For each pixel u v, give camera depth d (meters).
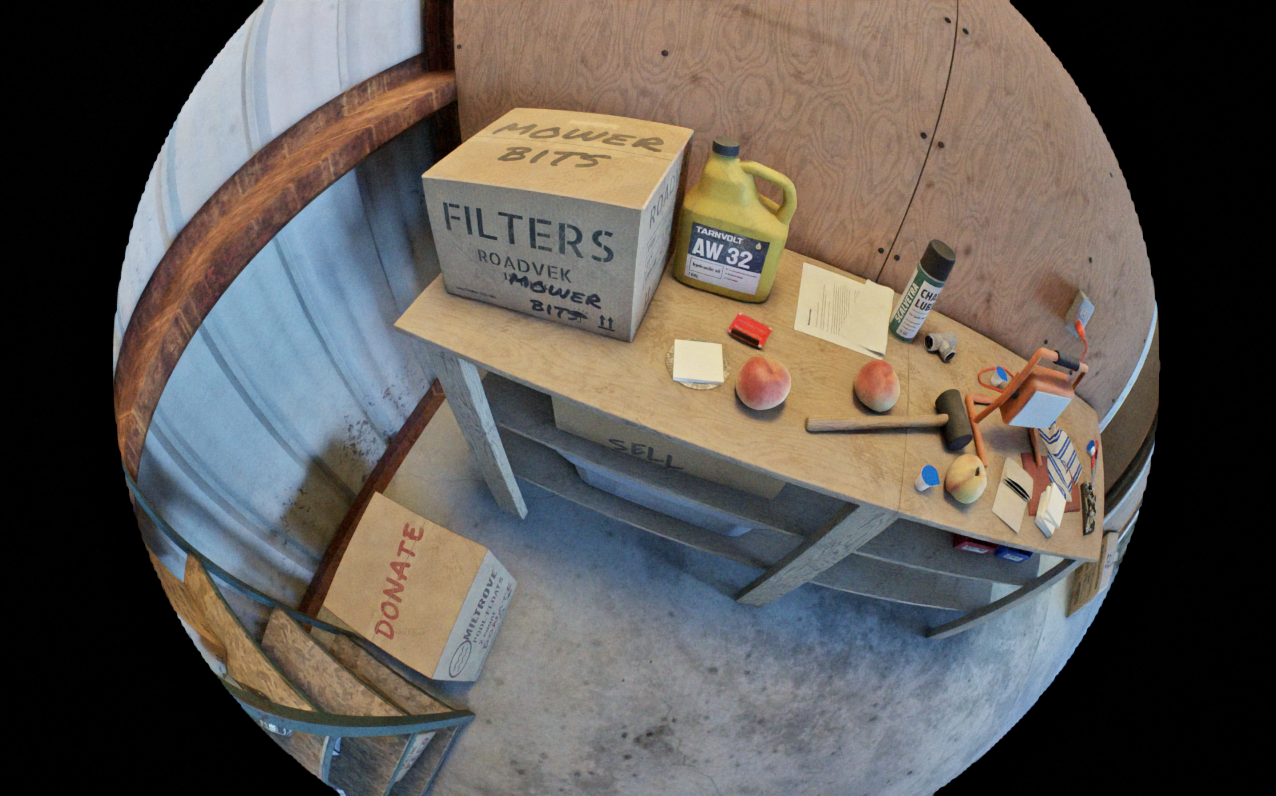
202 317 0.491
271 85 0.526
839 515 0.777
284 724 0.201
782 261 0.948
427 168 1.258
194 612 0.285
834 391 0.748
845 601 1.346
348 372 1.277
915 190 0.747
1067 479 0.619
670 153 0.686
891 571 1.127
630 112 0.880
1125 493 0.775
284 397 0.980
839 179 0.813
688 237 0.794
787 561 0.992
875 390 0.680
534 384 0.726
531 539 1.461
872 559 1.156
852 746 0.948
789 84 0.706
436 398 1.765
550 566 1.408
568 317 0.780
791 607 1.344
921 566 0.868
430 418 1.707
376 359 1.367
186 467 0.598
